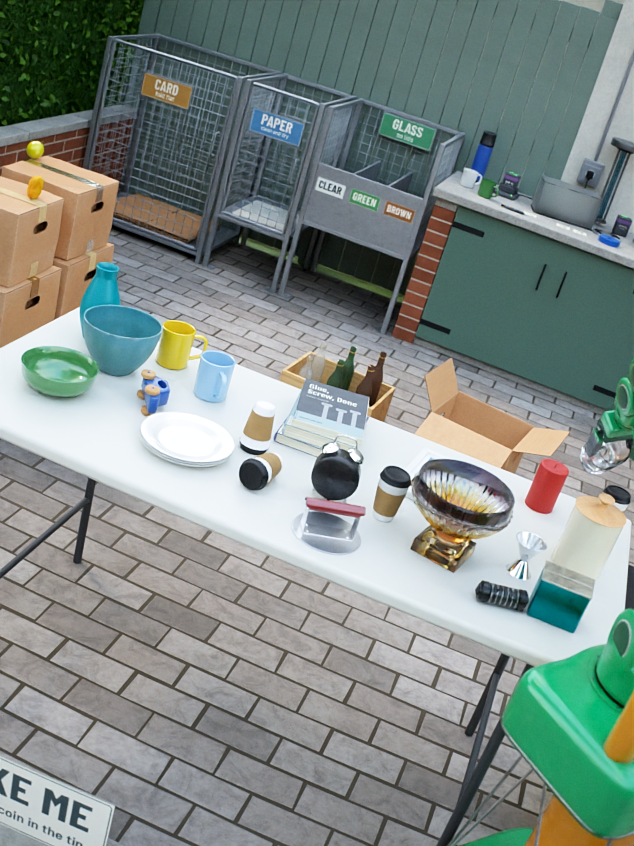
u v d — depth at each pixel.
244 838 2.169
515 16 4.912
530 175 5.181
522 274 4.809
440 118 5.212
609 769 1.472
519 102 5.064
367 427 2.438
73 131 5.095
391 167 5.346
